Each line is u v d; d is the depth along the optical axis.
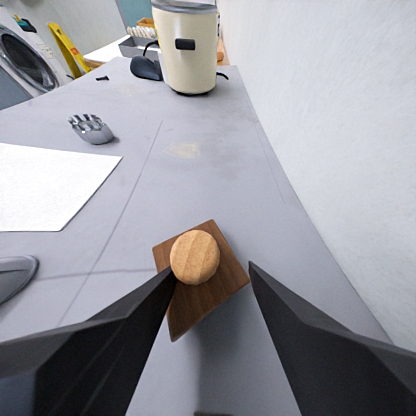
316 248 0.158
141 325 0.068
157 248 0.125
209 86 0.445
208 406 0.100
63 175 0.220
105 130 0.276
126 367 0.062
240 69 0.606
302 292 0.133
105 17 2.921
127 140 0.290
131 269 0.143
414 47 0.117
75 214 0.181
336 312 0.127
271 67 0.317
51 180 0.213
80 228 0.170
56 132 0.292
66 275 0.142
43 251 0.156
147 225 0.172
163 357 0.110
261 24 0.395
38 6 2.721
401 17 0.127
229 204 0.193
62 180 0.214
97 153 0.260
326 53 0.181
